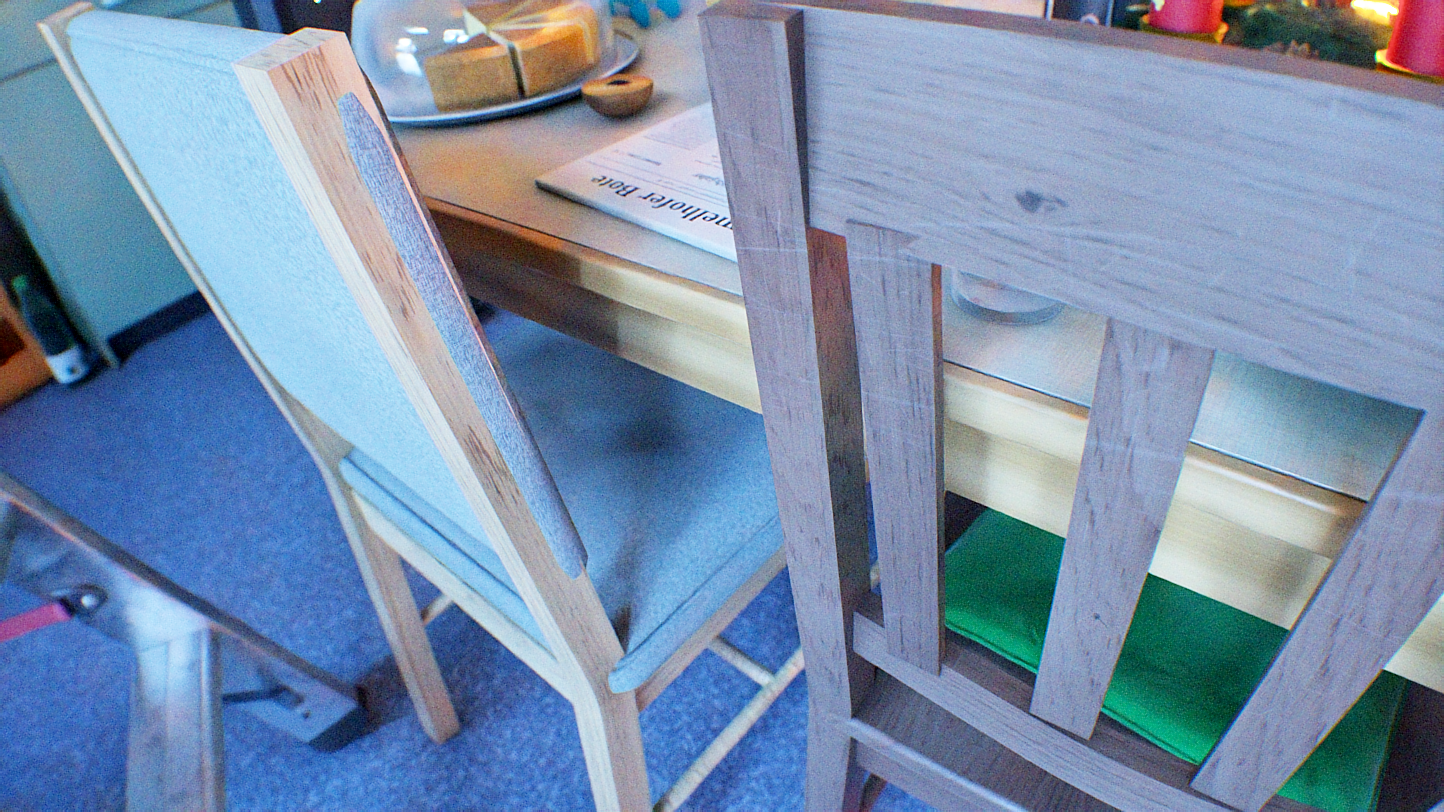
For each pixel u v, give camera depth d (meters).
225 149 0.378
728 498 0.702
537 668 0.699
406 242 0.354
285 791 1.040
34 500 0.753
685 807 0.983
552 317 0.673
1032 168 0.233
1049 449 0.378
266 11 1.380
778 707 1.077
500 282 0.696
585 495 0.719
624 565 0.652
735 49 0.269
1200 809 0.382
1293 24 0.634
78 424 1.769
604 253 0.531
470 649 1.198
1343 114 0.173
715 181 0.578
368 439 0.593
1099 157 0.218
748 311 0.351
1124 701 0.521
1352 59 0.614
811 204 0.298
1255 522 0.329
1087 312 0.422
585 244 0.539
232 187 0.403
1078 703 0.394
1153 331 0.243
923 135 0.252
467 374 0.404
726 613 0.718
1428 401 0.193
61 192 1.713
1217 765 0.359
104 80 0.484
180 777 0.749
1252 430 0.342
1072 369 0.387
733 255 0.496
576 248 0.537
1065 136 0.222
